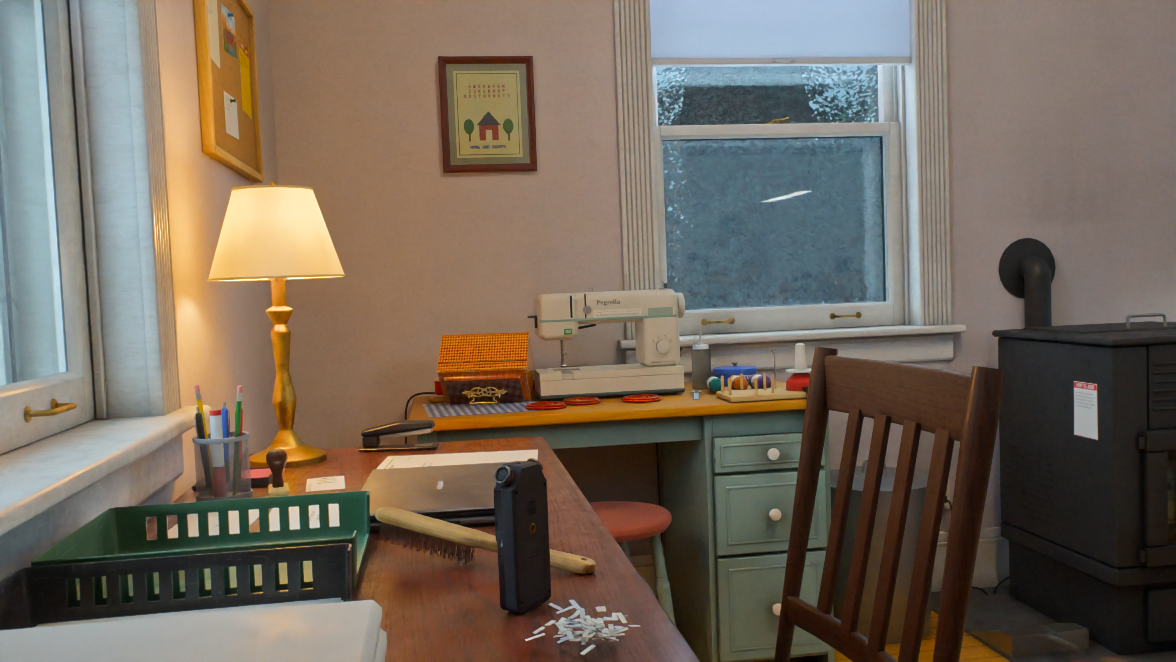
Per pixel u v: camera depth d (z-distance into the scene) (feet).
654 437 8.519
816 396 4.811
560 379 8.971
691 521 9.118
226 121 7.148
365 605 2.223
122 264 5.084
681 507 9.485
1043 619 9.833
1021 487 10.079
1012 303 10.838
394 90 9.765
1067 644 8.685
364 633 2.041
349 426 9.859
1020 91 10.731
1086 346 8.967
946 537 10.816
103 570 3.166
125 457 4.048
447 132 9.803
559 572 3.542
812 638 8.666
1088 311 10.976
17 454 4.005
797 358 8.678
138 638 2.064
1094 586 9.161
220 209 7.016
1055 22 10.752
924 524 3.900
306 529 4.099
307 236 5.835
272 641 2.015
